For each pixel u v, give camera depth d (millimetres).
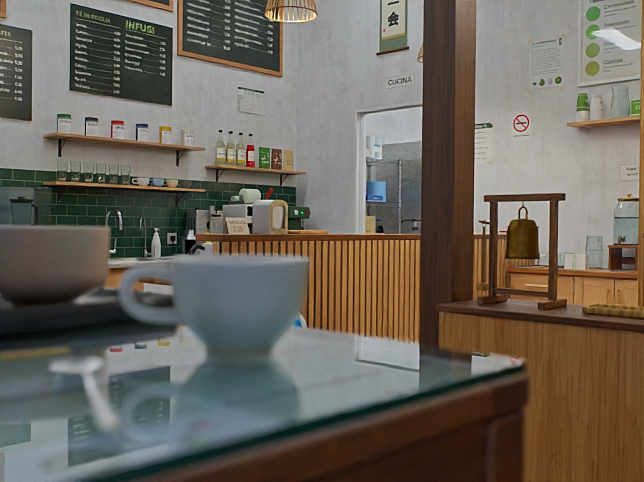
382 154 7253
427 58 2217
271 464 299
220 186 5882
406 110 7660
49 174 4833
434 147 2201
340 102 6120
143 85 5327
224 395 358
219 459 282
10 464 275
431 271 2210
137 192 5324
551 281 1995
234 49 5939
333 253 3425
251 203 5884
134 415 348
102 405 322
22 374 402
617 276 4046
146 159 5374
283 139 6379
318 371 420
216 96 5835
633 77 4396
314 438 320
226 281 434
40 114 4780
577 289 4229
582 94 4539
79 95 4978
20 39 4659
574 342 1805
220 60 5827
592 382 1773
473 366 439
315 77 6326
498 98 5071
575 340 1803
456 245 2172
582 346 1791
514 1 4980
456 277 2175
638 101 4276
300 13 6453
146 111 5367
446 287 2172
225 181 5918
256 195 5749
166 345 505
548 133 4811
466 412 406
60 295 620
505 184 5036
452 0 2153
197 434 317
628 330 1703
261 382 388
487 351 1979
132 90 5261
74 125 4956
